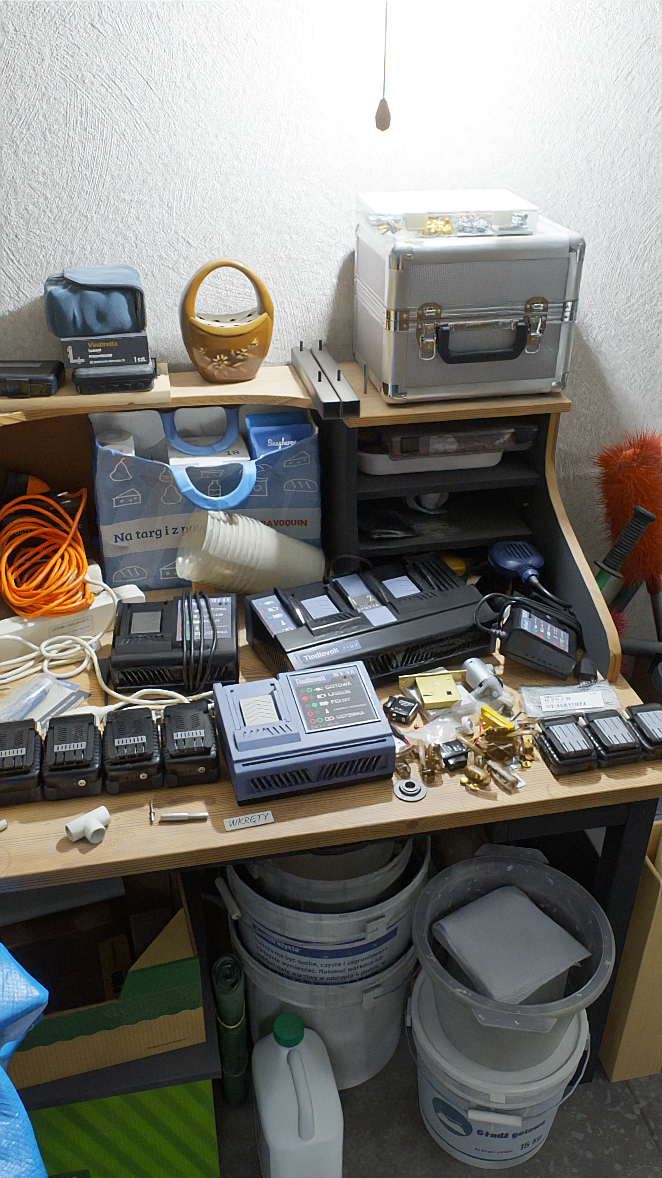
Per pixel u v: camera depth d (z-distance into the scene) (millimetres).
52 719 1351
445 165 1666
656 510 1922
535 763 1373
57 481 1790
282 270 1701
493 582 1691
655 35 1627
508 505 1854
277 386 1679
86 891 1708
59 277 1554
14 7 1435
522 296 1534
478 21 1564
